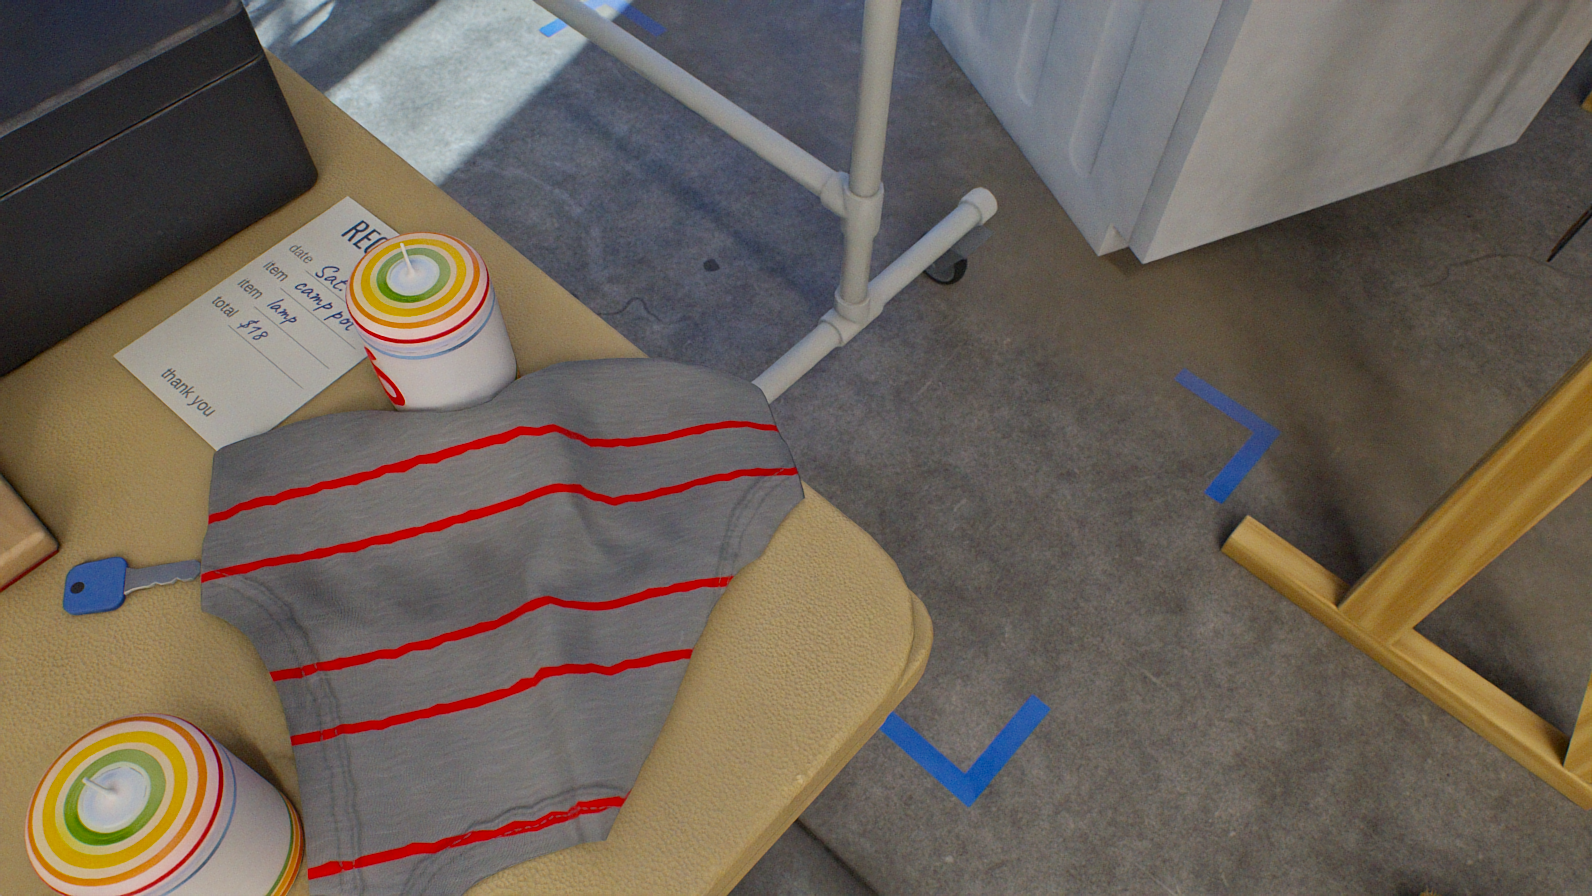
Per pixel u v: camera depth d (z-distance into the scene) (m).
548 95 1.691
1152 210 1.393
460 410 0.454
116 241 0.502
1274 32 1.178
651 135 1.651
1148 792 1.159
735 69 1.732
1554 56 1.440
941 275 1.504
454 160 1.614
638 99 1.691
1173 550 1.308
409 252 0.443
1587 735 1.094
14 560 0.442
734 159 1.629
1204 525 1.327
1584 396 0.875
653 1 1.813
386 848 0.399
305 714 0.423
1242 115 1.274
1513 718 1.171
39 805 0.328
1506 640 1.258
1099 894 1.105
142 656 0.437
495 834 0.404
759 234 1.553
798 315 1.479
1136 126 1.370
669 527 0.463
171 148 0.496
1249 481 1.361
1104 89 1.412
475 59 1.729
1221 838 1.136
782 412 1.397
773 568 0.464
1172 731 1.194
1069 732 1.190
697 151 1.635
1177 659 1.237
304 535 0.457
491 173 1.602
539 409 0.461
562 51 1.744
